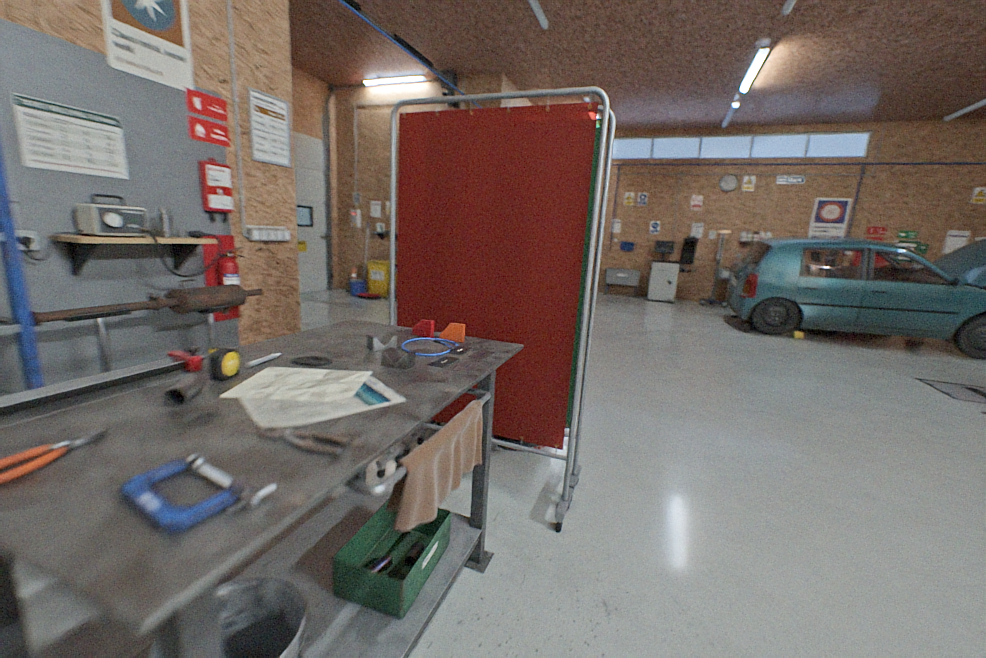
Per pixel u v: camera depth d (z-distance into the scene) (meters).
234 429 0.790
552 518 1.928
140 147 2.288
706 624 1.431
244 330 3.022
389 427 0.833
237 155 2.792
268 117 2.972
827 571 1.702
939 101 6.889
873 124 8.144
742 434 2.917
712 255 9.538
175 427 0.785
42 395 0.820
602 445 2.644
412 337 1.544
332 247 8.363
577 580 1.585
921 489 2.350
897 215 8.254
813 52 5.459
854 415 3.382
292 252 3.328
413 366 1.214
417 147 1.860
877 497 2.247
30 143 1.891
